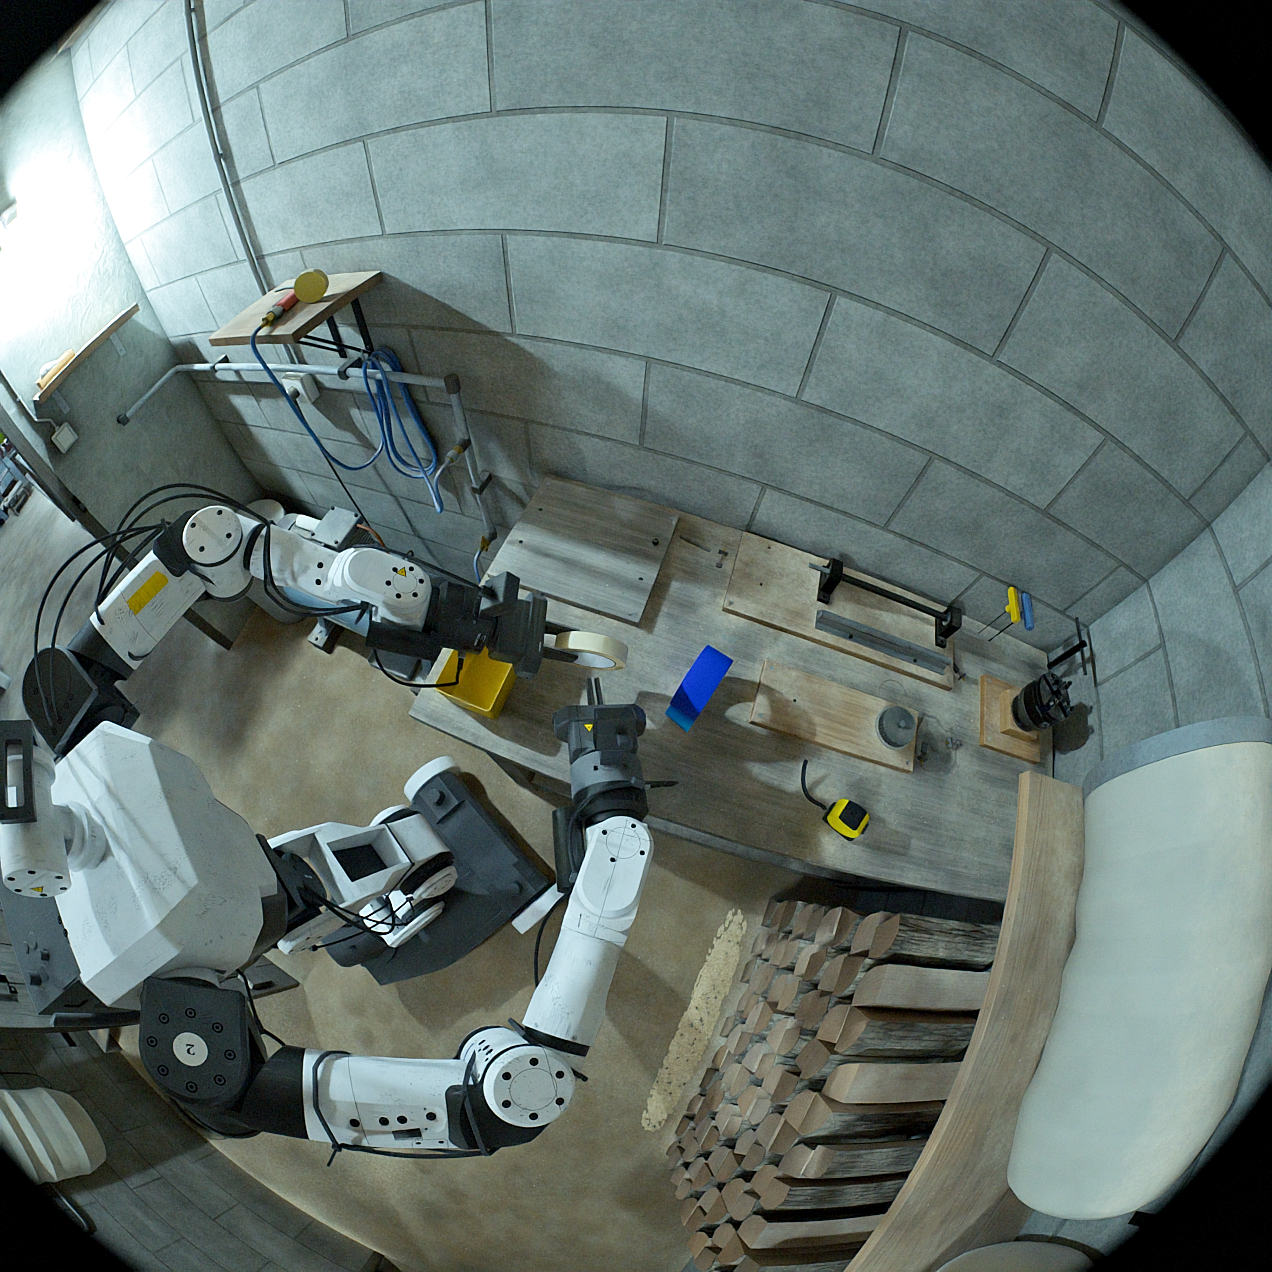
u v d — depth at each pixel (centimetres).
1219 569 35.0
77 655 31.8
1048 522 61.0
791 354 60.8
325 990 113.1
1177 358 25.8
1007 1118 23.1
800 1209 40.8
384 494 135.7
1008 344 42.9
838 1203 36.7
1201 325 19.2
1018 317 39.0
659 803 71.3
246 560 48.4
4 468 214.3
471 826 128.8
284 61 25.8
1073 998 24.5
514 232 56.4
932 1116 44.8
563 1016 33.4
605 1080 106.0
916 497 72.1
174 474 119.9
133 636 36.7
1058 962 33.9
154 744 33.2
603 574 88.9
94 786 24.8
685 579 91.0
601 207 50.0
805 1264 24.4
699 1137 80.4
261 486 162.9
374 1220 61.7
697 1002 119.5
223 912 28.2
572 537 92.8
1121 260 22.8
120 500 100.4
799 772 73.7
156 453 109.0
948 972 60.8
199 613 150.3
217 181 46.9
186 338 93.0
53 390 55.2
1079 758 65.4
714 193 43.9
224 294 76.3
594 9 23.3
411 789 133.8
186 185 46.1
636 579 88.6
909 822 69.0
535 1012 34.2
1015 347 42.6
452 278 66.2
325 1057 23.1
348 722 160.7
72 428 72.6
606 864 43.2
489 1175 83.0
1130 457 42.3
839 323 53.5
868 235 41.0
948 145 25.8
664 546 92.4
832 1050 63.3
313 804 145.0
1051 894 38.9
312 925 53.6
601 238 54.4
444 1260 54.3
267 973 104.1
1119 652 61.0
